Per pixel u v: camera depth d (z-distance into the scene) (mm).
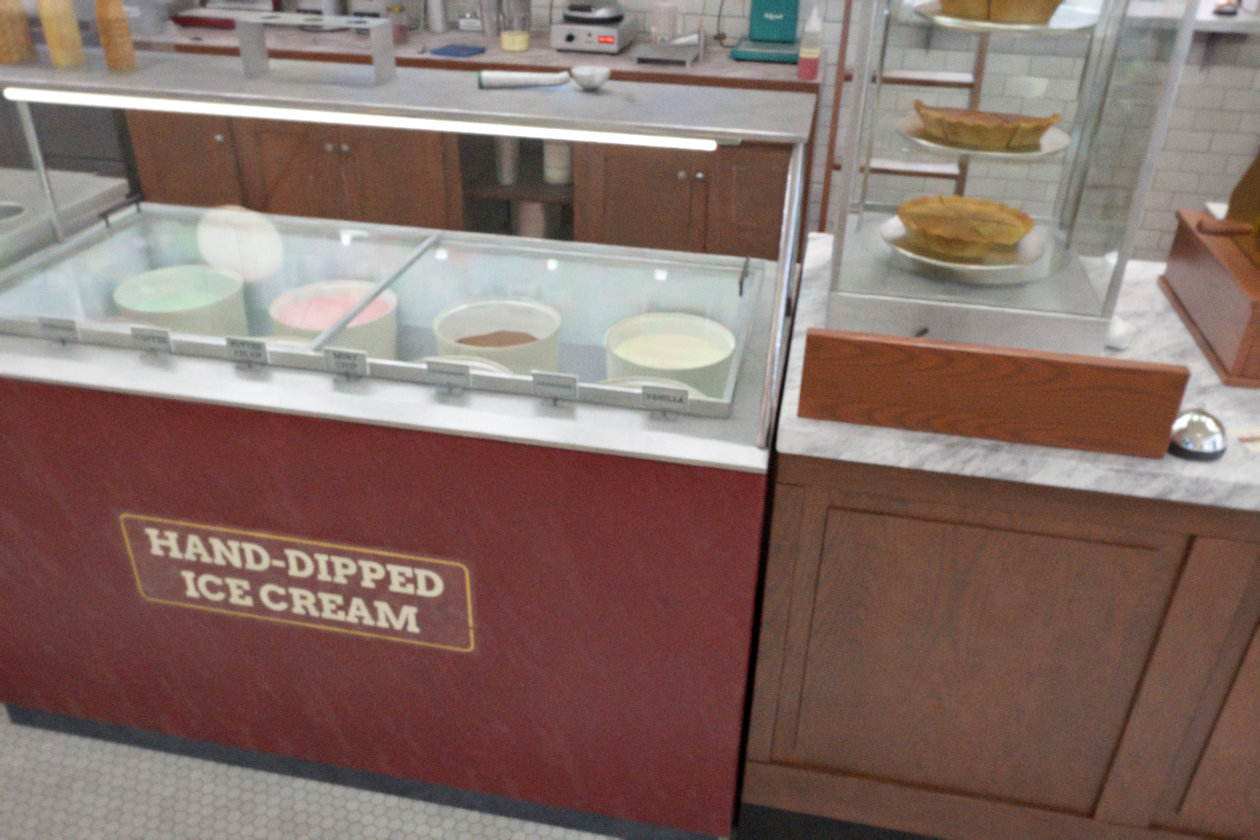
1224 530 1336
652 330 2044
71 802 1898
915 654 1544
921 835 1727
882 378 1300
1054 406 1272
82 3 4001
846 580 1503
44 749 2006
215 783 1943
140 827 1854
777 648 1587
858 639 1552
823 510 1459
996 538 1417
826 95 3927
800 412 1347
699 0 3854
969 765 1630
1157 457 1277
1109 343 1552
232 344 1581
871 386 1309
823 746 1674
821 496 1449
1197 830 1608
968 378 1277
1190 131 3731
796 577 1526
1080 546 1397
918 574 1473
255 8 4029
